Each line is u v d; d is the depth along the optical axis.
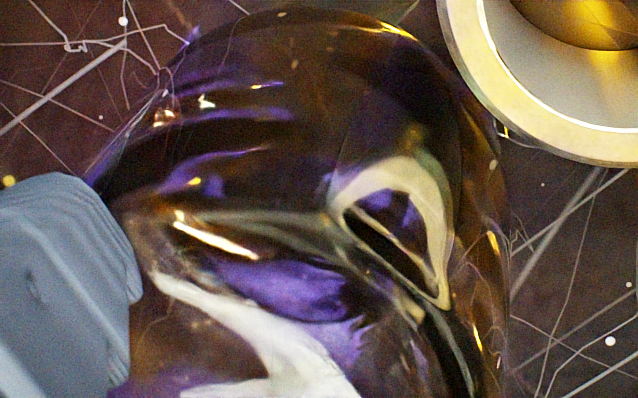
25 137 0.173
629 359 0.176
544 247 0.173
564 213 0.172
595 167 0.170
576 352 0.176
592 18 0.166
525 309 0.175
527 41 0.156
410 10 0.167
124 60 0.170
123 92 0.171
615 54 0.165
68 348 0.074
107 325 0.081
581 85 0.151
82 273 0.081
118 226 0.095
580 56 0.163
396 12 0.167
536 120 0.139
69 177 0.092
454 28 0.137
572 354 0.176
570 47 0.165
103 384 0.076
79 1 0.168
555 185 0.171
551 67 0.153
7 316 0.069
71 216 0.084
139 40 0.169
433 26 0.167
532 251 0.173
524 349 0.176
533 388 0.178
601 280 0.174
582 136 0.139
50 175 0.090
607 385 0.177
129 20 0.168
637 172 0.170
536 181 0.171
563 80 0.151
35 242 0.077
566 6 0.166
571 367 0.177
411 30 0.167
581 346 0.176
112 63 0.170
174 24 0.168
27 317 0.071
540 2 0.166
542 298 0.175
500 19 0.151
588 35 0.166
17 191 0.082
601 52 0.166
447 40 0.139
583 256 0.173
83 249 0.083
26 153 0.173
